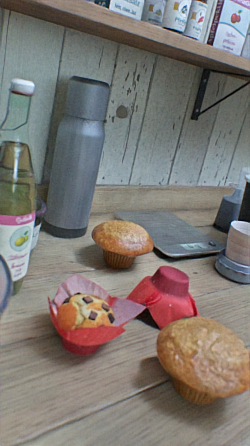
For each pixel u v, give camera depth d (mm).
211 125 1040
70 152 678
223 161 1128
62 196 703
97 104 664
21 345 437
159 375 440
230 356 390
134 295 551
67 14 519
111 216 899
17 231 479
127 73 823
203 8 695
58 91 746
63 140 678
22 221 479
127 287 610
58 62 724
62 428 349
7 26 649
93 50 757
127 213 890
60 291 478
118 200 911
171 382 434
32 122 738
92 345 436
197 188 1067
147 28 580
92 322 425
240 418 406
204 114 1008
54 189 708
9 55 668
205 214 1080
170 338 409
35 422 349
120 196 910
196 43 647
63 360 430
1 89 682
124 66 812
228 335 418
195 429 380
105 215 897
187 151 1022
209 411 406
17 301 513
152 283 542
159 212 949
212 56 679
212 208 1143
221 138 1084
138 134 903
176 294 530
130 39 656
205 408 409
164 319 520
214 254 817
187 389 404
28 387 384
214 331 414
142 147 925
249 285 713
